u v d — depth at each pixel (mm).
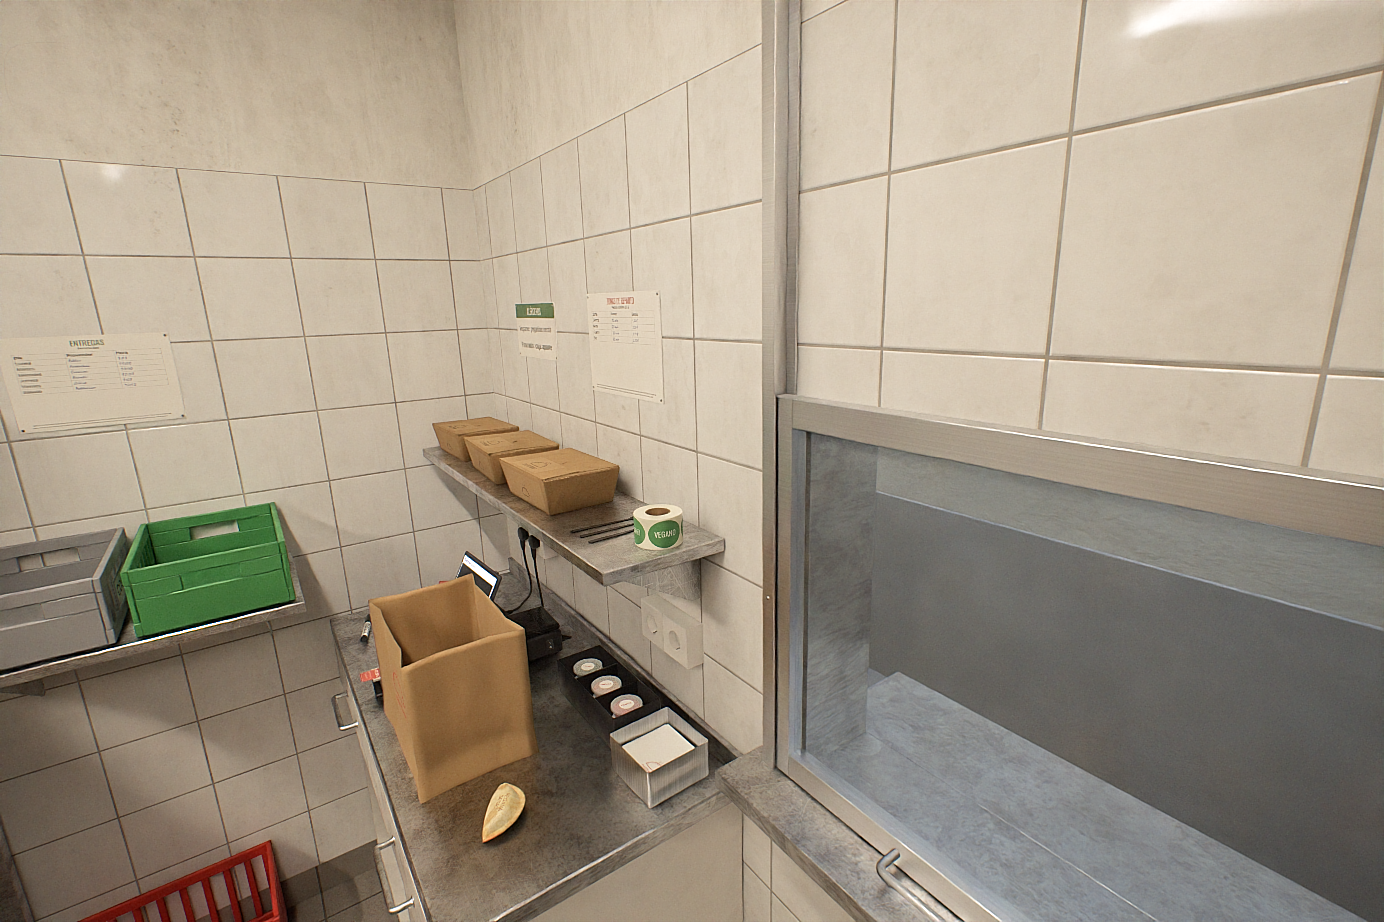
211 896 1801
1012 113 618
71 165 1405
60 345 1444
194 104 1503
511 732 1248
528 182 1559
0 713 1500
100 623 1269
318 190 1672
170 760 1711
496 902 957
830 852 885
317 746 1920
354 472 1843
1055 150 593
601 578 998
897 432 742
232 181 1568
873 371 803
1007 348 659
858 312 808
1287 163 468
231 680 1760
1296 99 459
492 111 1671
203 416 1619
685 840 1146
